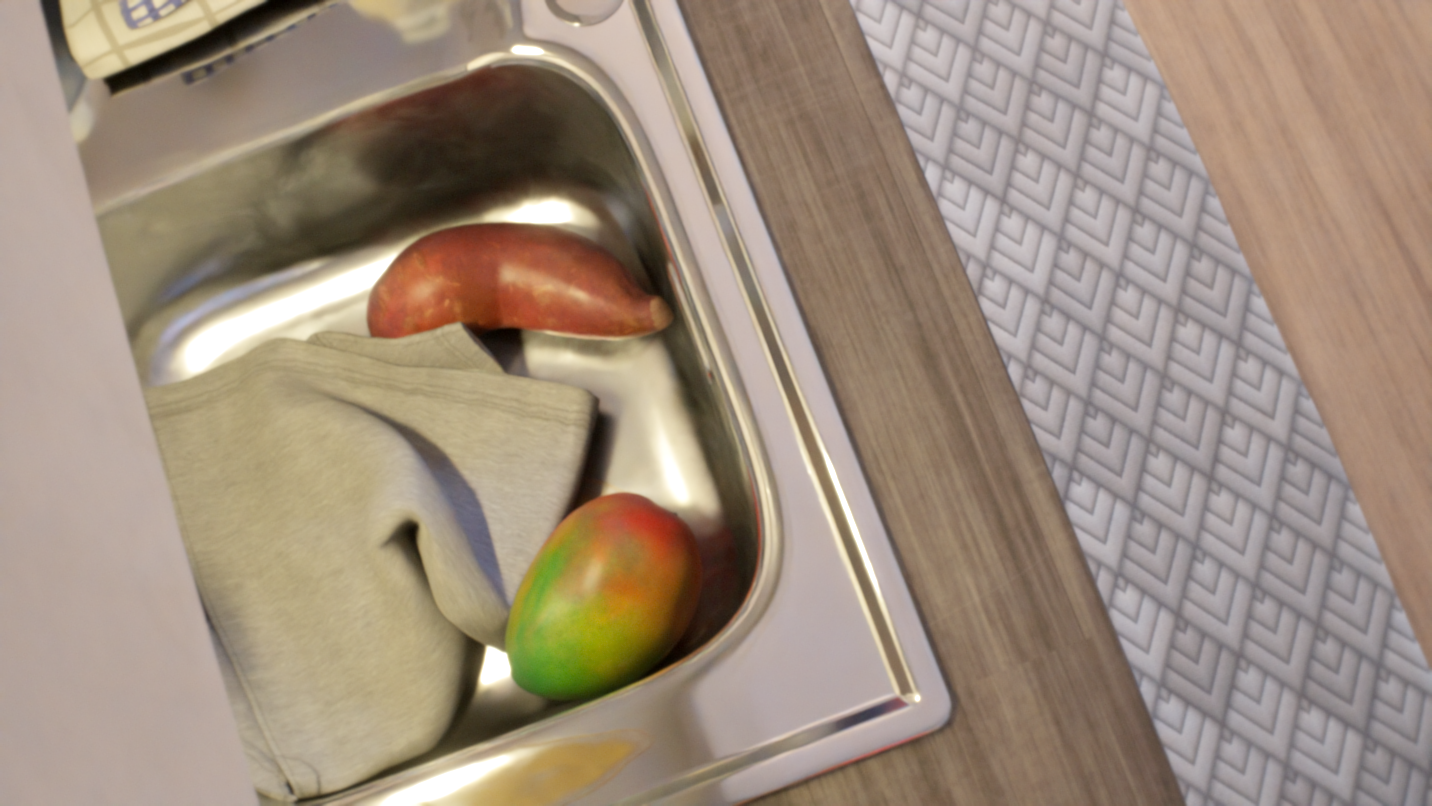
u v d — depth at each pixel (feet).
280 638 3.133
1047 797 2.475
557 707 3.046
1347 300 5.619
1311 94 5.799
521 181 3.277
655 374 3.205
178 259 3.133
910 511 2.593
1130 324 5.650
